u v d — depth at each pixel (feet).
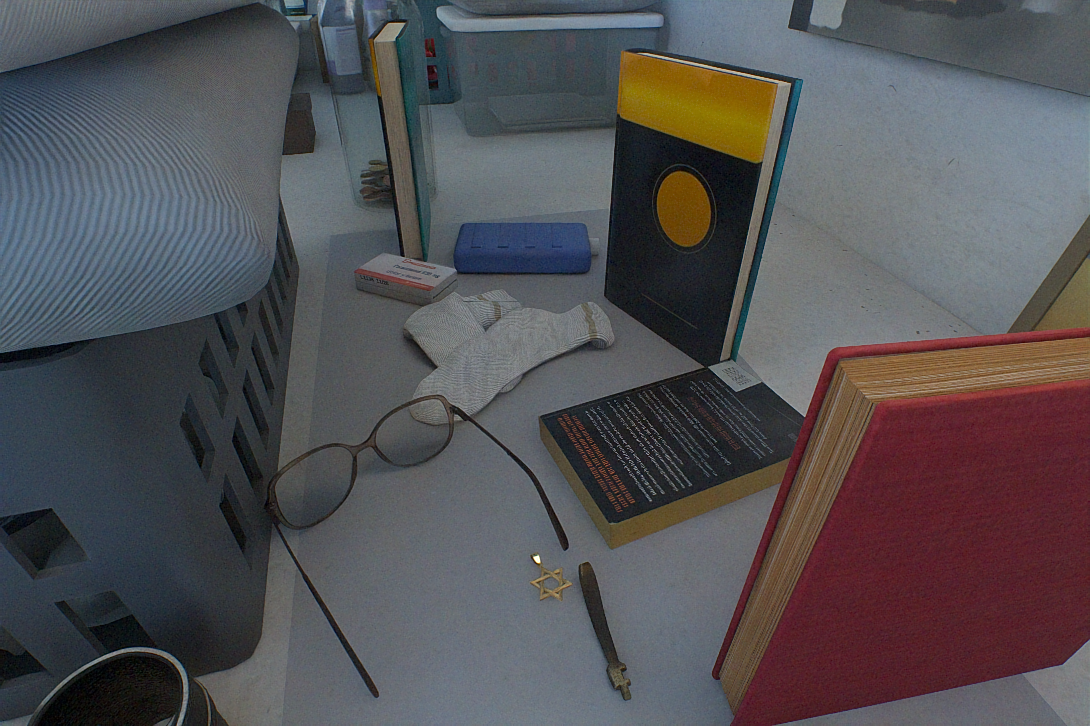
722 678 0.952
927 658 0.857
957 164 1.872
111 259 0.534
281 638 1.036
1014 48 1.522
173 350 0.853
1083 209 1.527
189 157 0.563
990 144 1.753
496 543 1.201
